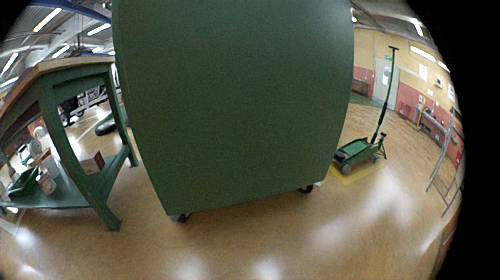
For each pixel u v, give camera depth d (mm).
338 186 764
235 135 419
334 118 448
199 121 377
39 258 320
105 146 1423
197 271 486
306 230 582
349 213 596
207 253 550
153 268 486
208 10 224
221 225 659
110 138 1591
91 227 615
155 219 692
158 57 269
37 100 240
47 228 523
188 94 333
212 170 473
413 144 1117
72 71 357
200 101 349
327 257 450
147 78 291
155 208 750
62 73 299
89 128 2151
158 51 261
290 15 240
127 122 1758
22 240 326
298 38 281
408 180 621
